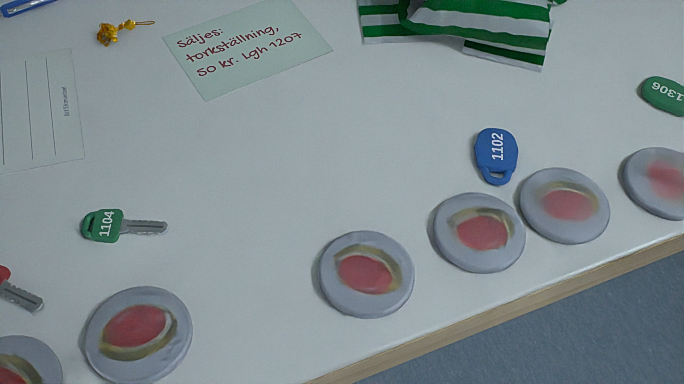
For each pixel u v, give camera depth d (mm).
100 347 370
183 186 440
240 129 469
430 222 434
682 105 496
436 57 518
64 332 380
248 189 441
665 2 570
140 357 367
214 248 415
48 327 381
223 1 541
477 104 494
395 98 493
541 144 476
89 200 430
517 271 417
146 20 524
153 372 364
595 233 429
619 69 522
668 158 466
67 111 467
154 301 386
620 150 476
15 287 390
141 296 388
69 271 401
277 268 410
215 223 425
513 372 1324
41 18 519
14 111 465
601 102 501
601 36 542
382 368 404
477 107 492
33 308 384
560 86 508
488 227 426
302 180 447
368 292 396
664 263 1481
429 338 396
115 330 375
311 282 406
